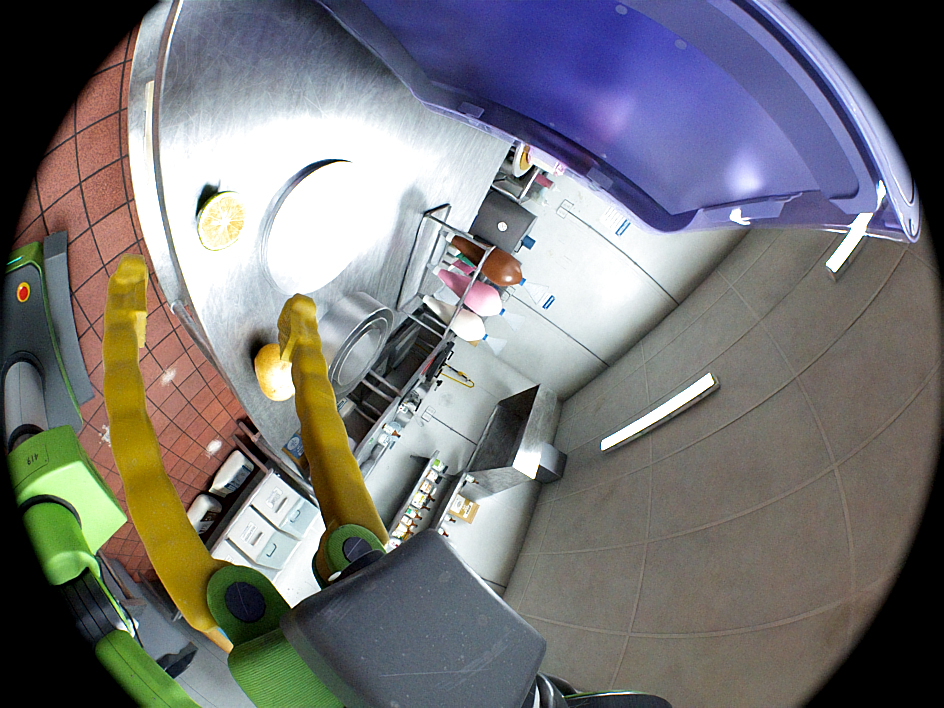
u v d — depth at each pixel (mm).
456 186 610
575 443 2920
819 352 639
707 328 1770
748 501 777
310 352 117
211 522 1254
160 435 761
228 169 132
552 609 1459
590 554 1602
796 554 353
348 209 321
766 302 1167
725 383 1347
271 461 1824
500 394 3558
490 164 689
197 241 147
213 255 174
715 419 1301
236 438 1483
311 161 215
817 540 286
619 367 2968
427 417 2928
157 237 348
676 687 349
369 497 80
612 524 1632
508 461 2935
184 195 106
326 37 97
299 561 1590
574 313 3002
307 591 1460
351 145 248
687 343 1964
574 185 2122
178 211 109
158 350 645
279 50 77
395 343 2524
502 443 3087
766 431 871
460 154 501
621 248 2314
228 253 192
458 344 3765
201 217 123
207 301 195
